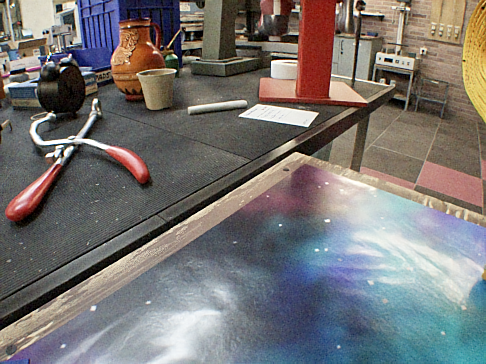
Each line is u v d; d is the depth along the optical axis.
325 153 2.059
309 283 0.217
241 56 1.224
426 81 3.654
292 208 0.306
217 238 0.266
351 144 2.506
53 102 0.605
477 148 2.494
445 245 0.243
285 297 0.206
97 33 1.108
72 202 0.336
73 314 0.188
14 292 0.211
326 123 0.583
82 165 0.425
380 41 3.785
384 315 0.185
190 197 0.347
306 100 0.713
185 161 0.431
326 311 0.193
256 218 0.292
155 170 0.407
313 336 0.176
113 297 0.204
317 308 0.196
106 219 0.307
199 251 0.251
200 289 0.214
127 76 0.709
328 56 0.673
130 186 0.369
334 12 0.620
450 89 3.463
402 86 3.916
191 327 0.184
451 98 3.498
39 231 0.285
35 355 0.154
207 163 0.424
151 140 0.507
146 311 0.194
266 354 0.166
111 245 0.271
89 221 0.303
